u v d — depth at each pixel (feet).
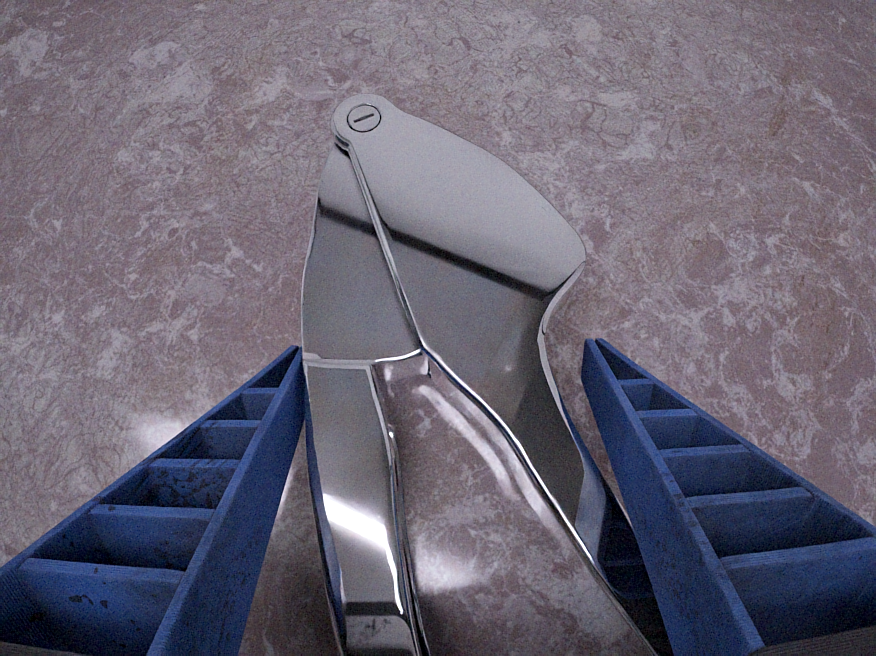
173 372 0.439
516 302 0.375
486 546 0.404
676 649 0.233
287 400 0.347
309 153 0.502
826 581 0.214
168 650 0.176
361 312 0.385
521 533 0.407
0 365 0.437
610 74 0.537
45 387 0.433
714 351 0.452
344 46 0.542
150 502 0.277
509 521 0.410
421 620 0.375
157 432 0.424
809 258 0.480
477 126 0.514
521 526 0.409
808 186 0.503
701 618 0.209
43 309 0.454
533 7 0.563
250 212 0.483
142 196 0.488
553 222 0.392
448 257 0.384
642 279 0.470
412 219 0.393
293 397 0.361
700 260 0.476
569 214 0.487
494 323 0.371
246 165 0.498
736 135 0.519
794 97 0.537
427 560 0.400
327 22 0.553
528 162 0.503
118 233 0.476
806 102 0.536
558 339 0.453
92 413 0.427
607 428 0.352
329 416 0.359
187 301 0.458
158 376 0.438
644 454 0.283
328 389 0.364
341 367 0.369
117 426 0.425
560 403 0.357
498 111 0.519
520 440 0.348
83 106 0.521
